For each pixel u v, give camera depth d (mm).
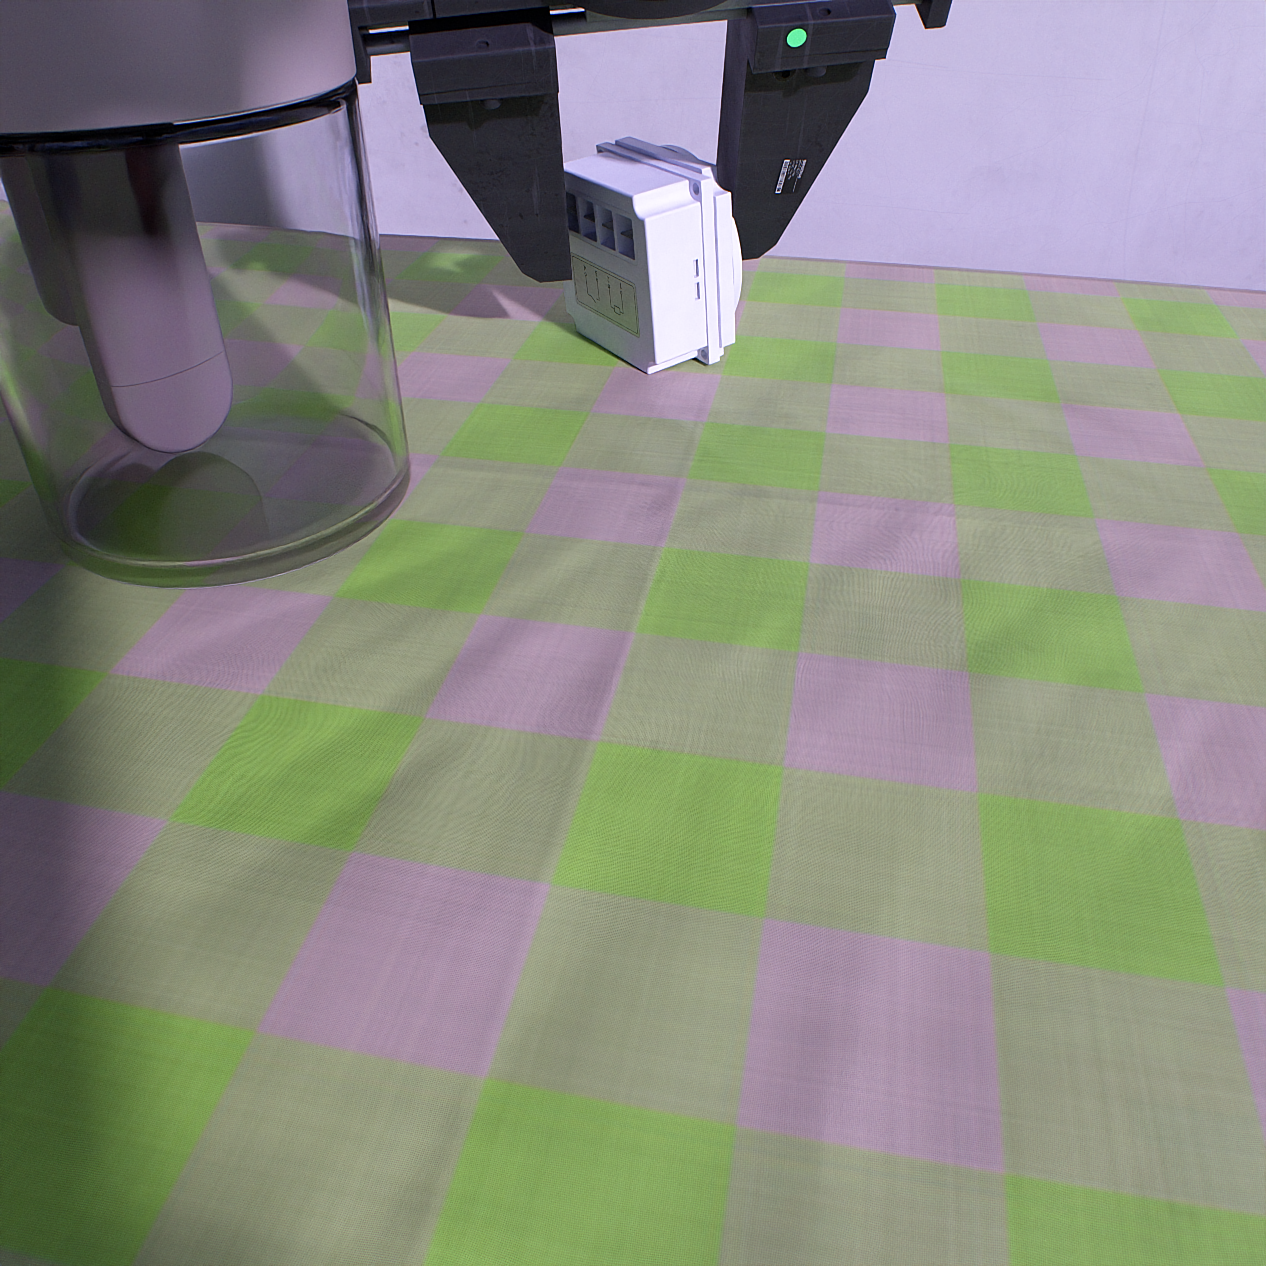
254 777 186
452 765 189
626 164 314
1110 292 388
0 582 236
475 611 226
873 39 253
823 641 217
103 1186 128
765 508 261
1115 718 198
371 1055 143
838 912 162
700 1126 135
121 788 184
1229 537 250
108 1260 121
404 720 198
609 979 153
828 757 190
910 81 468
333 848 173
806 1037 145
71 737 195
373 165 537
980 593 231
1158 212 481
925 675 208
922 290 388
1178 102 453
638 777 186
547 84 252
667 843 174
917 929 160
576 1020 148
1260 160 459
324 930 160
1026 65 456
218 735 195
